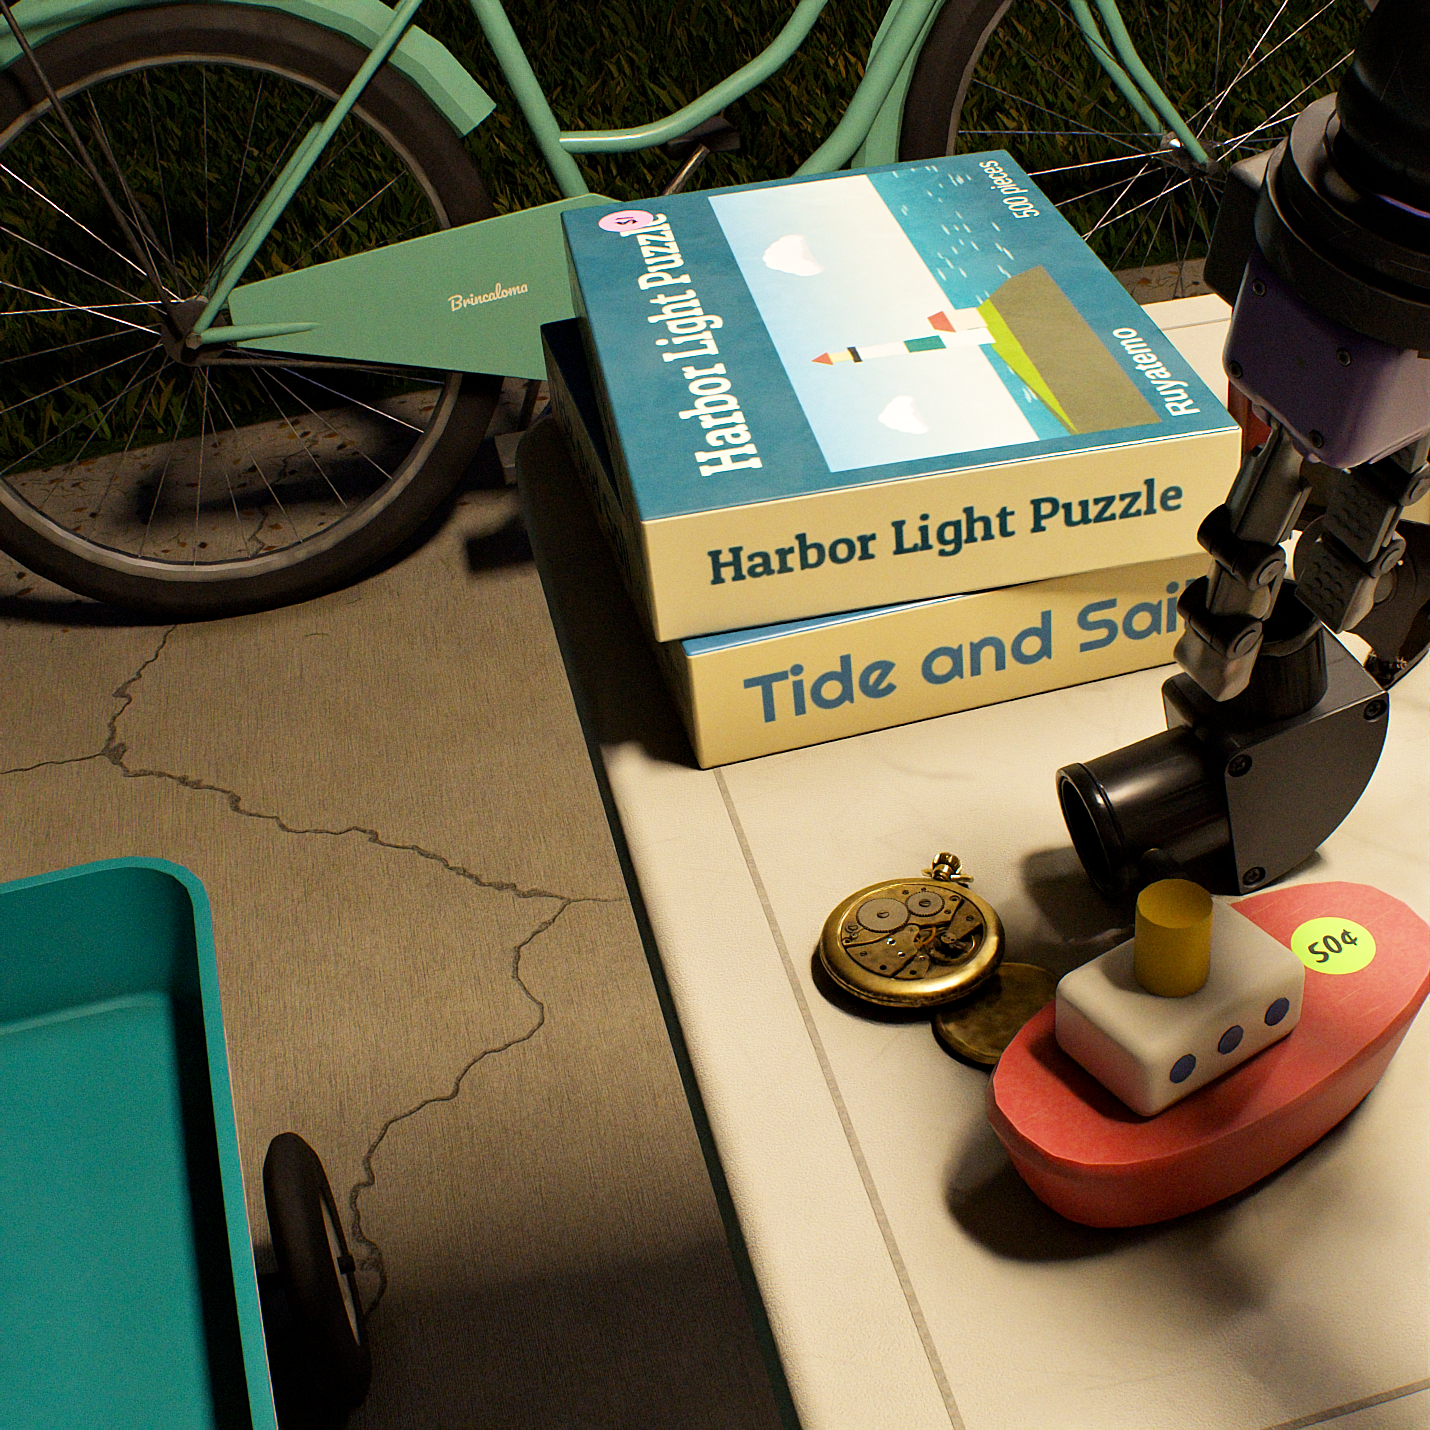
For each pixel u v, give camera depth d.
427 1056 1.633
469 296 2.064
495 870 1.821
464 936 1.751
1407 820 0.608
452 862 1.836
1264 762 0.562
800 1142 0.528
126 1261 1.150
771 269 0.765
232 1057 1.650
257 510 2.421
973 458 0.630
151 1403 1.064
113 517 2.447
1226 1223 0.490
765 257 0.775
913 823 0.631
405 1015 1.675
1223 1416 0.444
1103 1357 0.462
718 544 0.626
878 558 0.638
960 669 0.666
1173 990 0.470
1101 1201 0.473
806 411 0.666
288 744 2.012
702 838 0.635
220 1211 1.179
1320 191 0.409
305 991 1.710
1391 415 0.434
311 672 2.116
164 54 1.932
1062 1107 0.480
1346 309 0.414
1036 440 0.636
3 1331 1.111
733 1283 1.416
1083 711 0.670
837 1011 0.566
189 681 2.125
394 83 1.992
